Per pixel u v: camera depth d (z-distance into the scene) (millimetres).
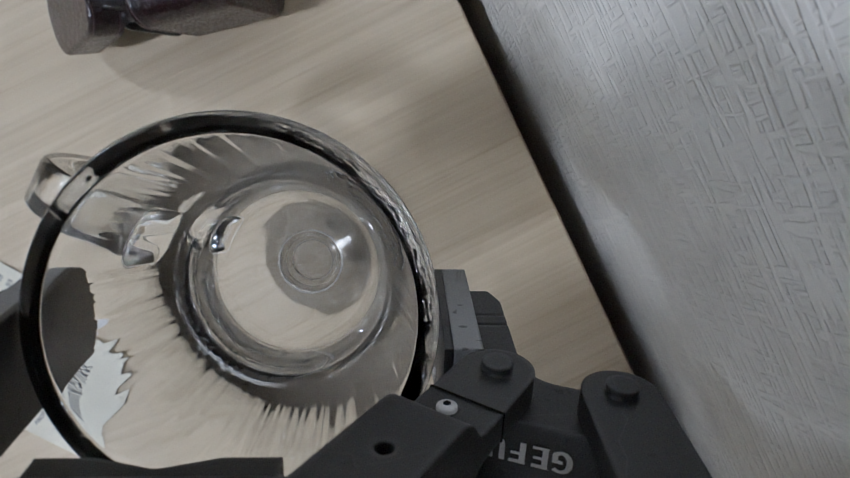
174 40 251
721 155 141
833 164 107
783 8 101
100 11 205
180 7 204
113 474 77
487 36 291
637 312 269
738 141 131
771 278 145
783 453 188
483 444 84
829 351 136
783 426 179
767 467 207
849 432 145
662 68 147
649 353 282
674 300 216
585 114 213
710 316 192
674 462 80
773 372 168
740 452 226
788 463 188
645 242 217
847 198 107
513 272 265
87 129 252
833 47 94
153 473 78
